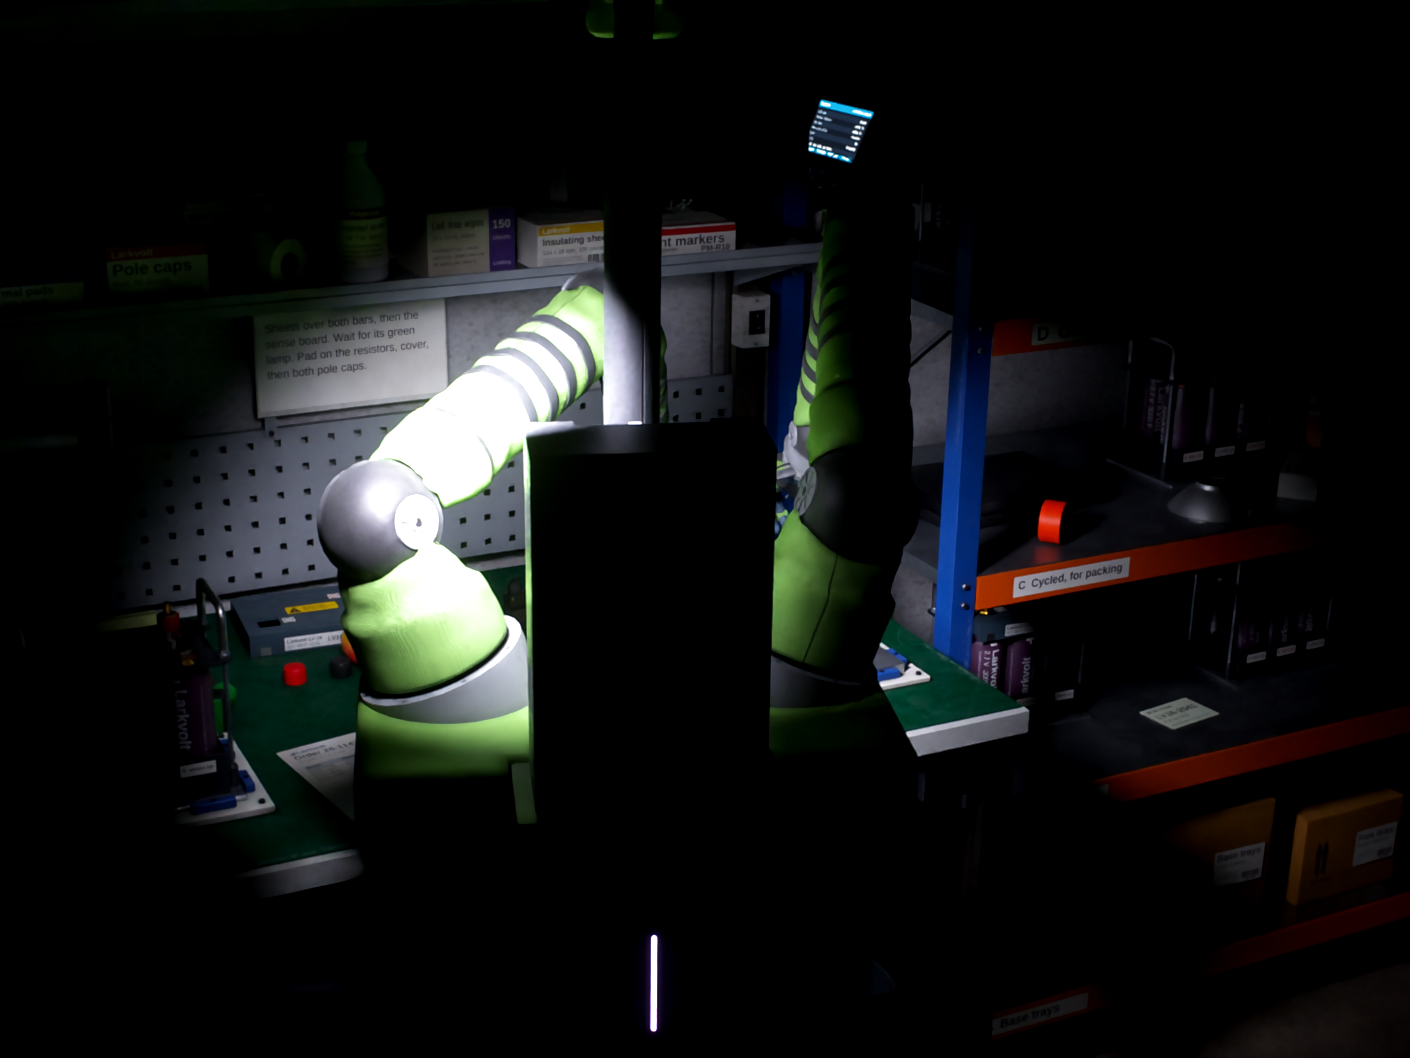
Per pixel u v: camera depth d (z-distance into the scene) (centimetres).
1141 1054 328.3
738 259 272.0
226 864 216.0
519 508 300.6
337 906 241.7
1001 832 265.7
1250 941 328.4
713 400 309.8
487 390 202.2
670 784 179.2
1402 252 309.6
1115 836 322.6
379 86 716.1
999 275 289.0
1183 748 311.4
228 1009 227.6
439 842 186.7
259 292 243.8
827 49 706.4
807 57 298.1
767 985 186.0
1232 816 323.6
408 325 282.5
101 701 220.3
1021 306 273.0
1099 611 337.0
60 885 211.1
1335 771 349.8
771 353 314.9
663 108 549.9
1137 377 352.5
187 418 278.1
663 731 177.3
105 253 236.6
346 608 196.3
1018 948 313.3
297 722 249.4
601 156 546.5
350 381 281.3
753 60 294.5
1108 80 857.1
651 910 181.3
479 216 257.0
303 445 282.1
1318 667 340.6
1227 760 312.4
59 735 217.6
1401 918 344.3
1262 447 323.8
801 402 249.6
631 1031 185.4
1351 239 318.0
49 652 222.7
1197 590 375.3
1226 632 336.0
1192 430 316.0
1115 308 274.3
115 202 687.3
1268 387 338.4
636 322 180.7
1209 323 282.7
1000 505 296.5
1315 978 350.5
